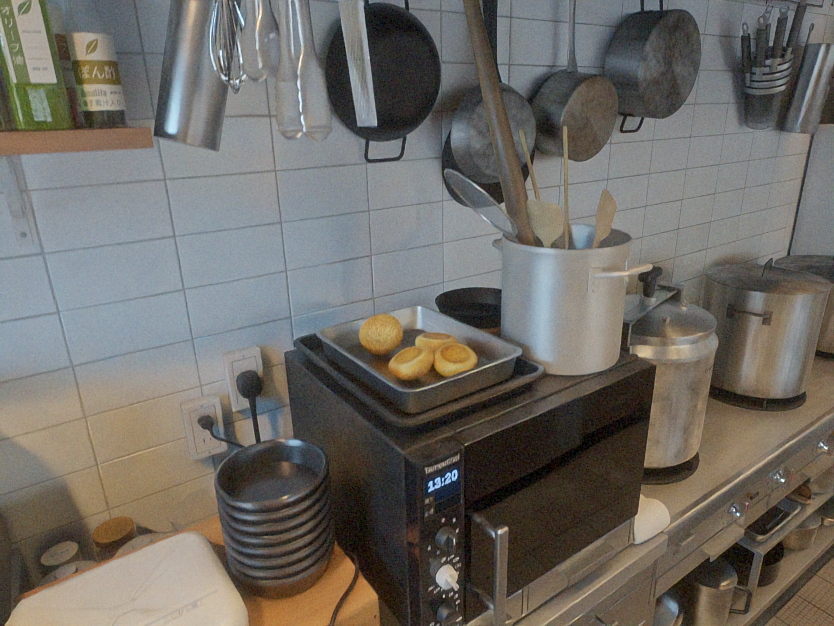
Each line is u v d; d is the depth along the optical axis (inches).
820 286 58.17
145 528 44.16
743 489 50.03
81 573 32.54
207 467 45.77
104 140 26.13
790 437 55.98
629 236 36.23
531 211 32.73
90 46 26.48
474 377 32.87
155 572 29.38
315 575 31.00
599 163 63.05
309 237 45.54
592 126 54.16
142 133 26.92
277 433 48.65
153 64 36.27
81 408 39.25
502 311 38.30
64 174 35.11
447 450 28.36
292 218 44.29
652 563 45.02
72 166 35.23
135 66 35.75
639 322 47.32
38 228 35.13
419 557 29.16
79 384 38.74
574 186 61.72
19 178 33.90
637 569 41.96
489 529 30.52
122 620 26.66
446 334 38.63
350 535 37.05
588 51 57.60
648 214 70.78
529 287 34.95
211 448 44.24
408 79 42.92
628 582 43.44
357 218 47.56
